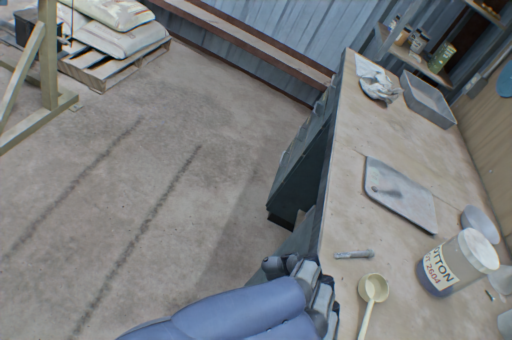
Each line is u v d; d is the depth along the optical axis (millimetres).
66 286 1128
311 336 139
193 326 120
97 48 1962
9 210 1217
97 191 1453
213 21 2438
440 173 977
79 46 1944
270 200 1628
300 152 1442
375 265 588
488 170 1077
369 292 529
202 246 1483
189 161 1819
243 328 126
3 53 1795
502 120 1114
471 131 1277
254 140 2202
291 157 1626
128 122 1835
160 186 1619
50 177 1398
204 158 1884
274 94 2763
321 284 187
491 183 1034
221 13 2503
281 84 2756
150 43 2226
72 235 1267
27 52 1237
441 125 1265
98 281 1191
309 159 1386
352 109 1024
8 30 1483
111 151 1643
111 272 1236
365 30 2310
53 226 1257
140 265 1304
